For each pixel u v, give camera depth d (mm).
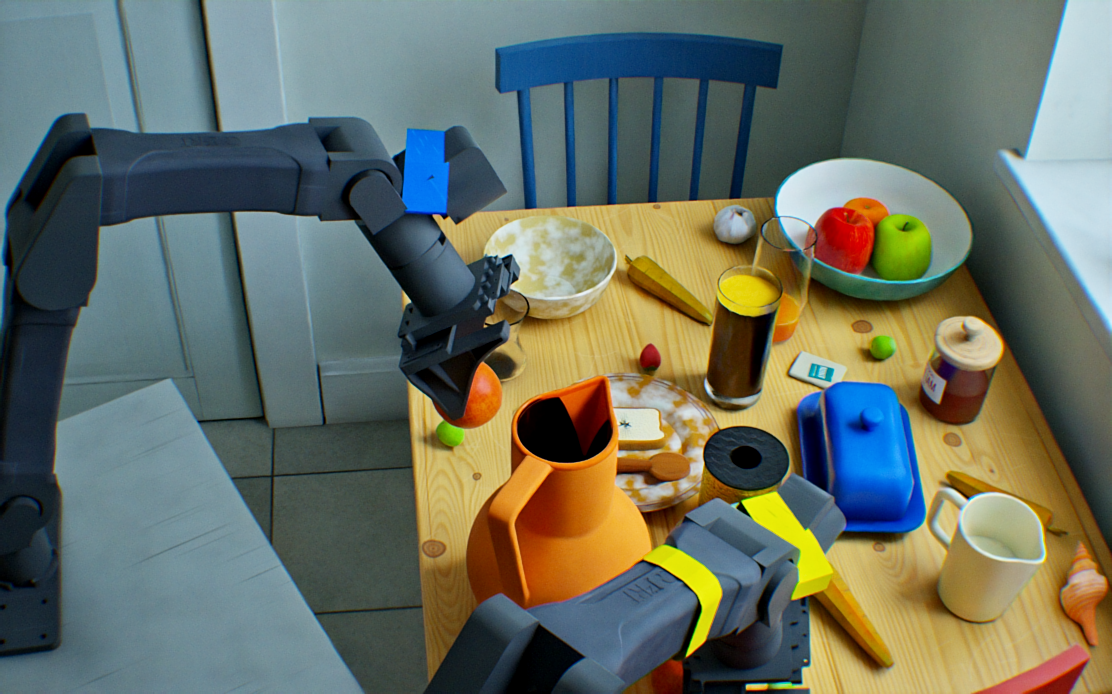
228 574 1210
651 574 797
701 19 1925
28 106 1882
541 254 1537
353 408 2359
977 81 1576
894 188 1614
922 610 1199
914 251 1491
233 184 1000
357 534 2194
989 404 1401
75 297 979
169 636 1156
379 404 2360
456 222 1118
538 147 2049
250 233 2066
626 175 2105
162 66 1869
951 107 1663
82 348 2215
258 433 2356
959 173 1657
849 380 1424
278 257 2105
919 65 1757
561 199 2123
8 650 1123
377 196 1045
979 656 1160
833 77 2020
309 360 2263
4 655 1126
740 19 1932
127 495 1276
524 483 991
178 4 1805
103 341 2211
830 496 942
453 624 1182
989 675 1144
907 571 1233
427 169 1074
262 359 2249
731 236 1570
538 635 725
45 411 1064
